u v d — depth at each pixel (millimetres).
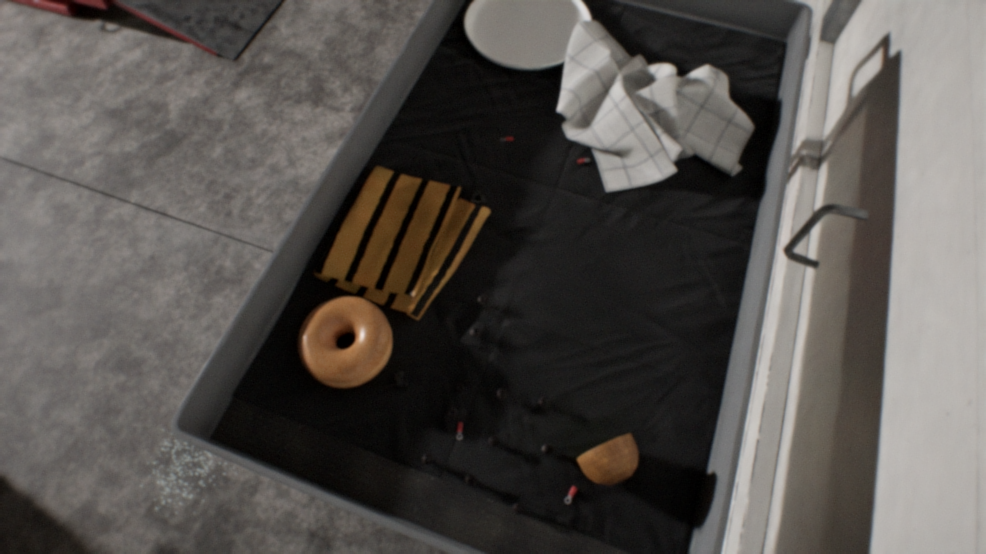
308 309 627
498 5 838
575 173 708
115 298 1546
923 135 641
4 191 1712
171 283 1566
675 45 809
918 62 711
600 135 710
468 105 759
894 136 717
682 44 809
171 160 1758
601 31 800
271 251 1616
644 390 585
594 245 662
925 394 492
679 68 788
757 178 703
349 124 1817
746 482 756
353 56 1954
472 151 724
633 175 704
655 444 560
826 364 707
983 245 428
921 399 495
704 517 517
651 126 690
